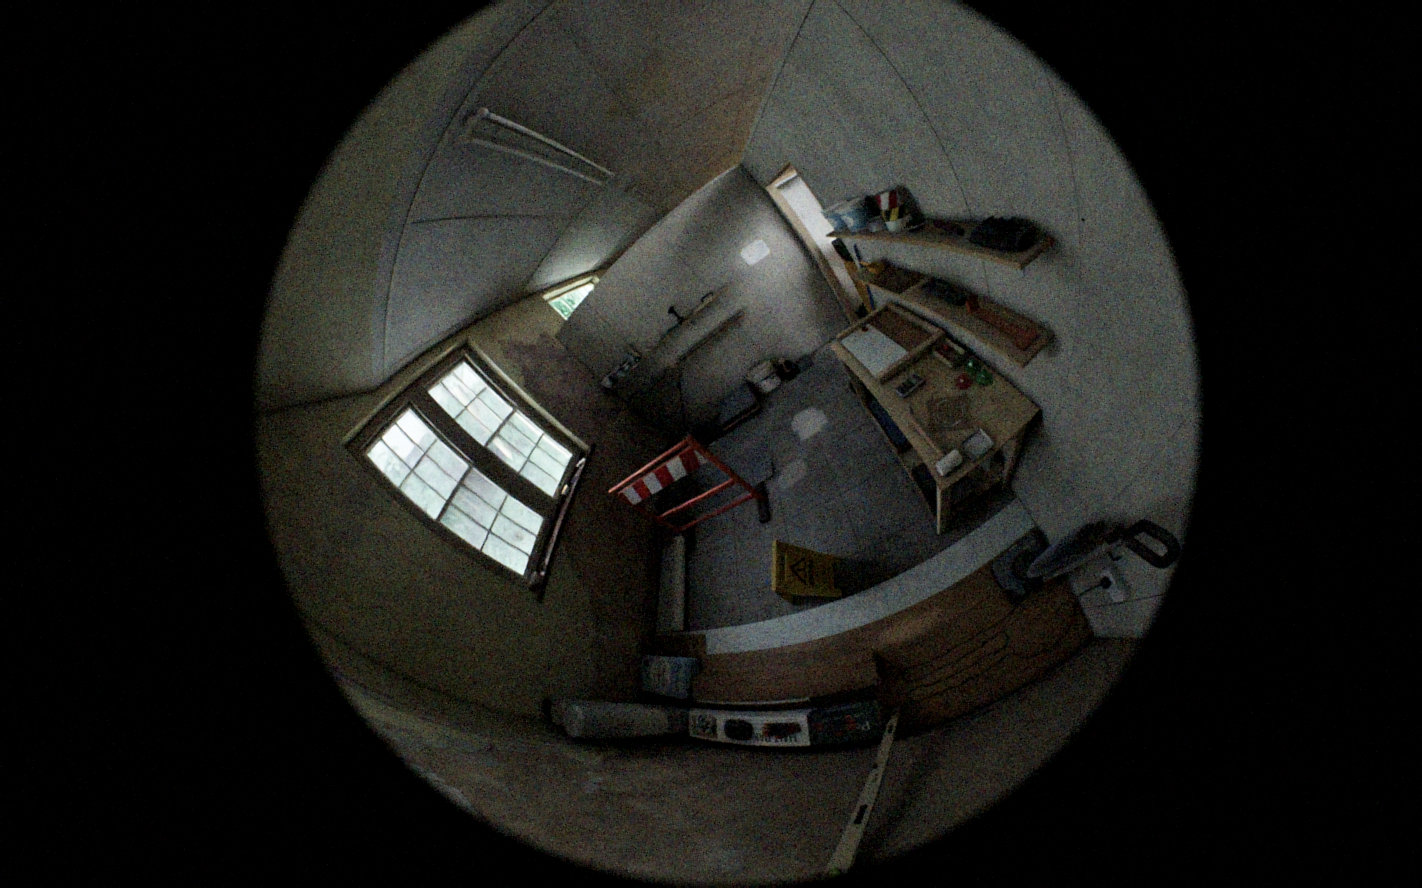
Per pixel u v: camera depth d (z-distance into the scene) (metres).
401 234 0.394
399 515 0.701
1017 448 0.739
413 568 0.632
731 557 2.095
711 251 2.550
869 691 0.751
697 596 1.991
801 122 0.747
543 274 2.693
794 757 0.532
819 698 0.801
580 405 2.857
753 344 3.243
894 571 1.211
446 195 0.501
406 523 0.728
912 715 0.496
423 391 1.239
